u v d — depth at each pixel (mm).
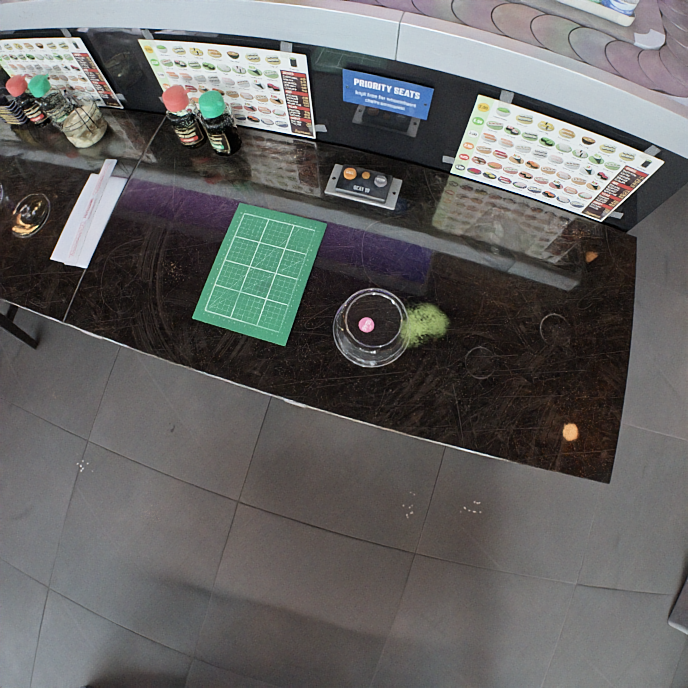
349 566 1273
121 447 1362
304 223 779
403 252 769
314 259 760
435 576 1263
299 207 792
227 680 1155
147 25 593
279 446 1374
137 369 1435
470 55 523
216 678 1155
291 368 713
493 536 1296
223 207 792
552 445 680
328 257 765
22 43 675
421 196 800
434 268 761
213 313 733
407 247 771
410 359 718
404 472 1355
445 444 682
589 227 789
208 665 1168
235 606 1230
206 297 741
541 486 1338
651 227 1605
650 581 1233
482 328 733
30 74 779
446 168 817
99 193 800
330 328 731
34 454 1345
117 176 815
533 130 630
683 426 1384
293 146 830
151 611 1213
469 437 684
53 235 780
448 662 1180
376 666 1178
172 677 1149
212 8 542
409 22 504
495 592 1245
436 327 733
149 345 721
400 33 521
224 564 1267
